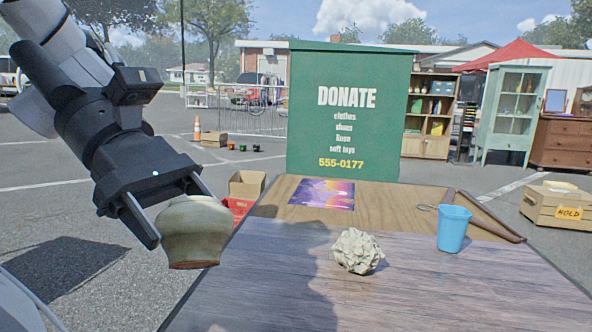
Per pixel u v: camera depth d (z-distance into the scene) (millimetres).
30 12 480
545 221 2669
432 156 5005
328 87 1885
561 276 643
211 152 5000
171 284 1715
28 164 3858
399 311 518
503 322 504
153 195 359
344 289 568
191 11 30741
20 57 352
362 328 477
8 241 2074
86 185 3212
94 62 394
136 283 1710
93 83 393
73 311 1485
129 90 314
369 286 580
